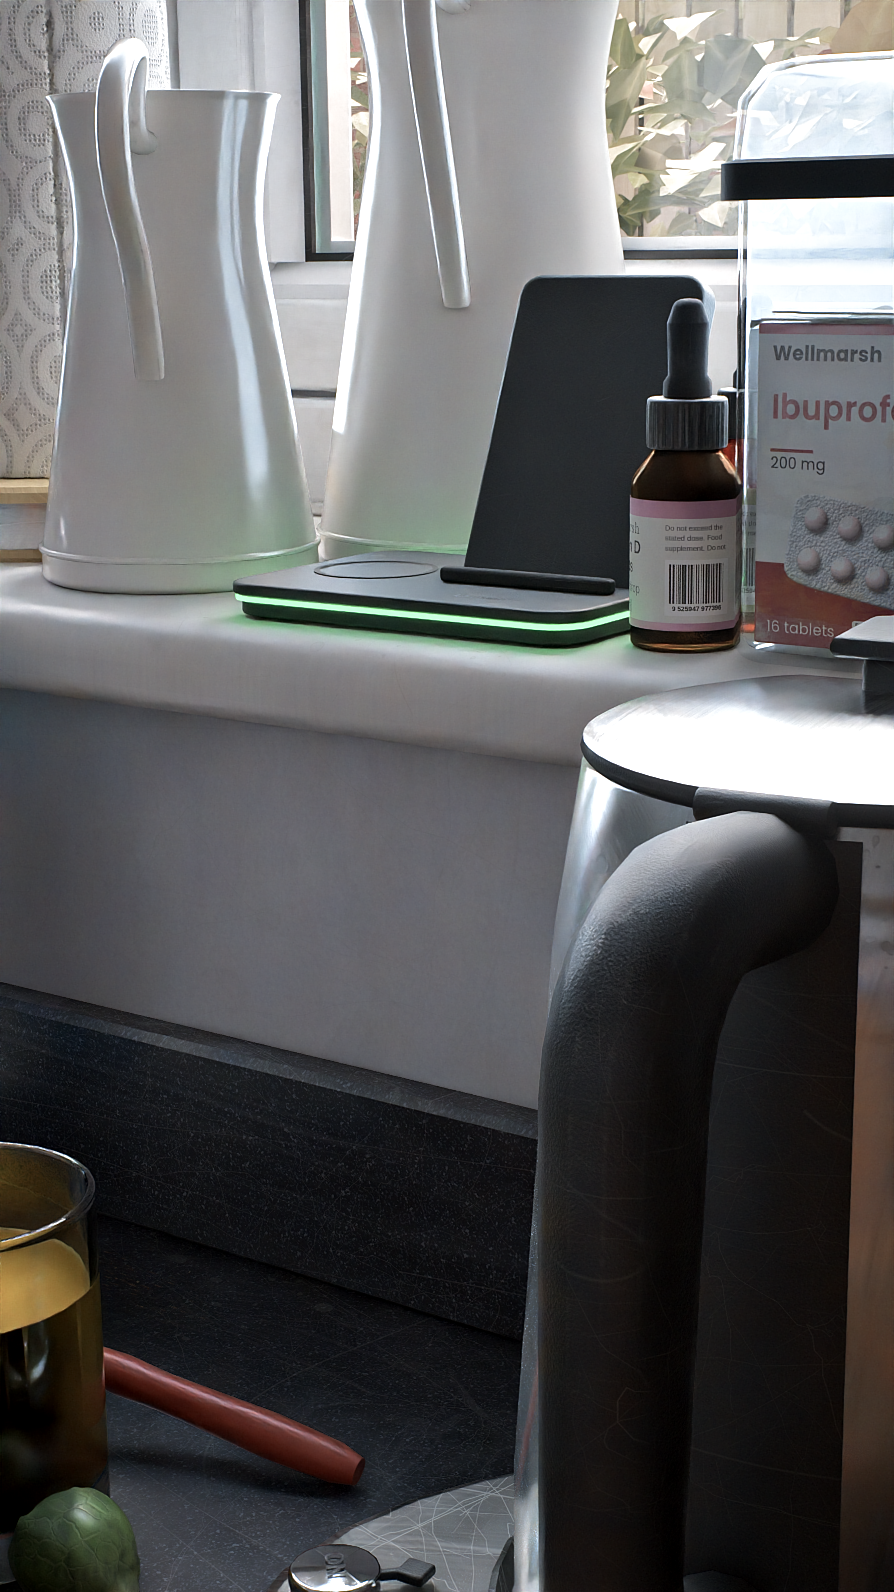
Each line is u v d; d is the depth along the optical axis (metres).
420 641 0.726
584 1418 0.411
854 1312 0.466
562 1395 0.414
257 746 0.797
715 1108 0.471
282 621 0.767
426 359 0.848
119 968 0.856
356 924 0.786
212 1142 0.820
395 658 0.717
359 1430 0.705
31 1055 0.866
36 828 0.867
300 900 0.799
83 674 0.789
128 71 0.764
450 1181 0.760
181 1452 0.694
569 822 0.728
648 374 0.756
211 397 0.822
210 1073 0.814
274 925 0.808
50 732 0.853
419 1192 0.769
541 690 0.684
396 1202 0.775
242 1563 0.635
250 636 0.752
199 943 0.830
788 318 0.665
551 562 0.762
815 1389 0.469
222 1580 0.628
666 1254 0.405
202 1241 0.832
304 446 1.054
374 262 0.862
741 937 0.415
